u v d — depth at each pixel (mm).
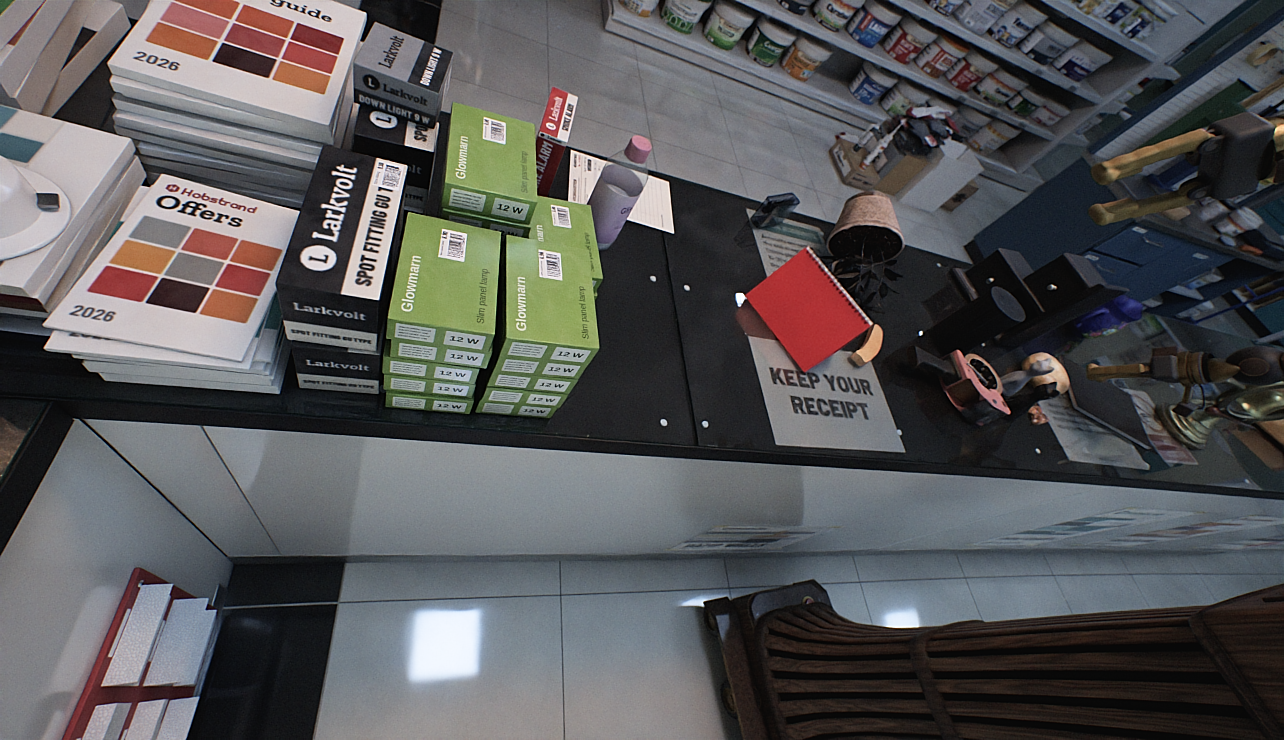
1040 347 1377
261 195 688
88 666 725
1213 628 716
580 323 573
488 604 1497
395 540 1247
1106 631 859
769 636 1508
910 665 1133
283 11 695
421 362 561
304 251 484
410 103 601
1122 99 4353
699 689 1600
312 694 1256
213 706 1186
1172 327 1804
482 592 1506
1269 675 676
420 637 1394
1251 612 694
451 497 992
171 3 629
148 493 807
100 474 673
